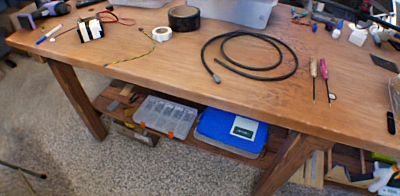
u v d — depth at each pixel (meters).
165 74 0.437
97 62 0.470
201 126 0.908
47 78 1.517
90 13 0.704
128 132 1.089
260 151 0.821
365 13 0.434
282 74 0.445
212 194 0.926
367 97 0.397
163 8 0.705
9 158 0.969
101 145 1.097
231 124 0.917
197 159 1.061
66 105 1.305
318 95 0.399
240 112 0.395
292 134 0.531
